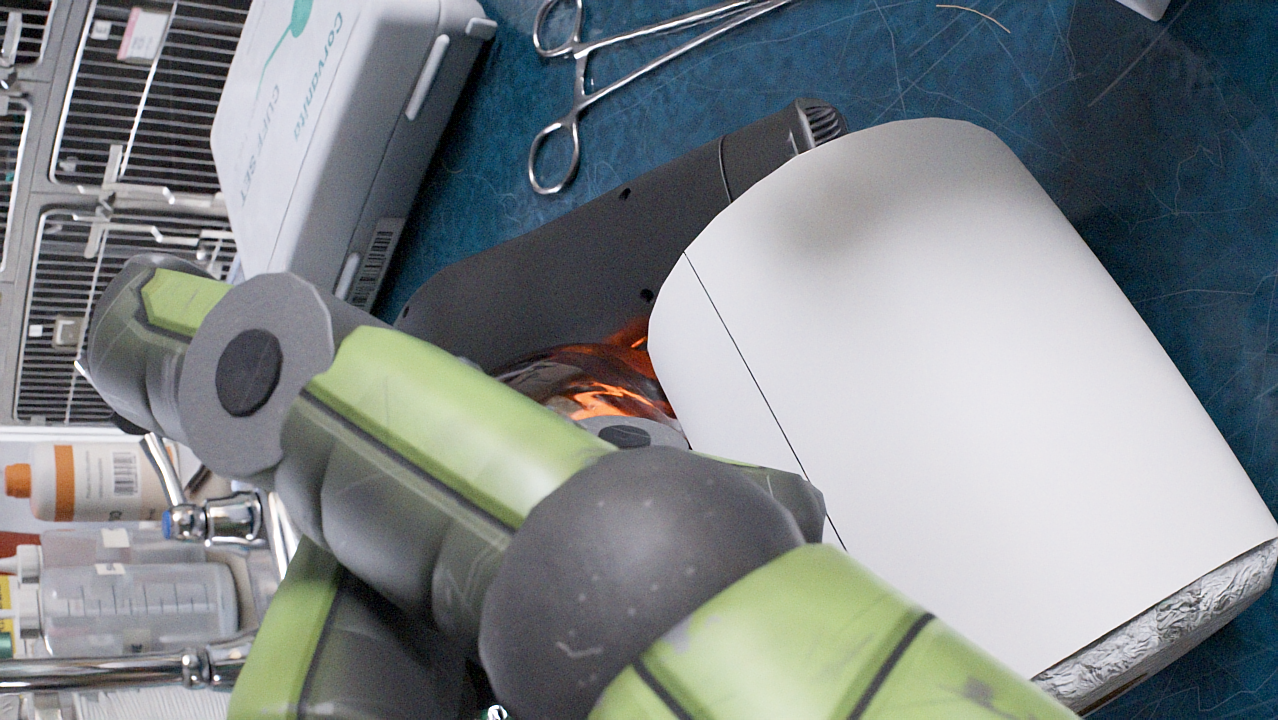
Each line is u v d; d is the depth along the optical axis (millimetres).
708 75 290
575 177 342
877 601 57
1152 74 184
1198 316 178
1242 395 171
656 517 59
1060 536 126
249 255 453
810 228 156
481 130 393
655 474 62
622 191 272
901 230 151
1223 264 174
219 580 734
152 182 2141
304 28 413
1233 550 123
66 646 648
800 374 151
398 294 446
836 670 51
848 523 143
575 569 59
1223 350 174
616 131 324
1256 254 168
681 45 296
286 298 75
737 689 51
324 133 386
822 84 256
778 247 158
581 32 342
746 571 59
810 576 57
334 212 409
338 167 395
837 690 50
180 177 2198
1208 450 134
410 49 371
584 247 276
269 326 75
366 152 396
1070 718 52
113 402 87
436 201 421
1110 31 191
